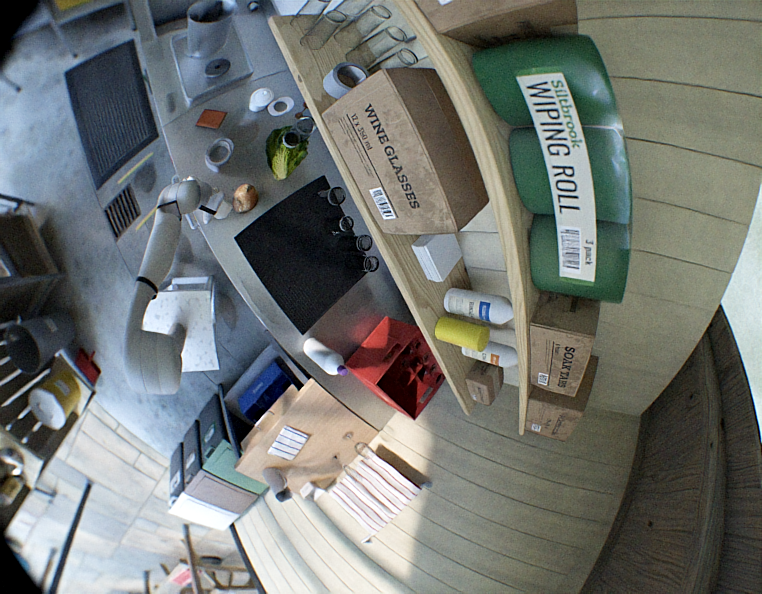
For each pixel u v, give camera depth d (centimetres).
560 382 52.5
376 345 104.6
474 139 26.8
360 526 75.8
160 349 15.8
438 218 42.8
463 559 48.0
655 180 23.4
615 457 55.6
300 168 74.7
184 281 92.7
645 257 36.3
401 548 60.7
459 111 24.5
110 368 41.8
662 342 41.0
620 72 12.8
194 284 107.4
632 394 61.2
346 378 106.0
